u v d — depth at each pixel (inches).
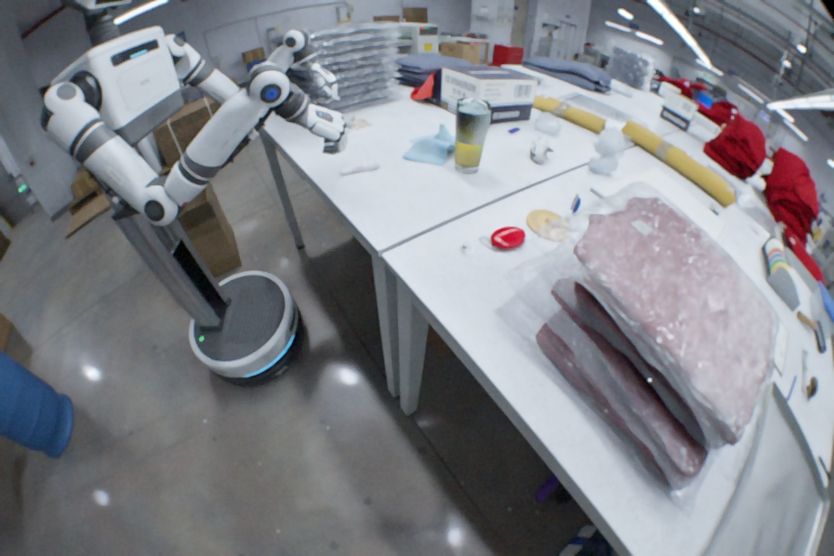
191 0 131.70
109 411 46.70
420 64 41.26
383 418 47.51
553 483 36.91
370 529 36.73
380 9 219.46
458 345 16.21
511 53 195.02
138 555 29.50
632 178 26.22
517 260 19.43
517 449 42.68
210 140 16.15
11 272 87.52
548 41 218.44
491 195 24.11
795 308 13.25
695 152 37.94
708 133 54.57
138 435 44.25
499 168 27.01
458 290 18.11
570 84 57.34
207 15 150.03
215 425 46.70
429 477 41.29
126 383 51.10
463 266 19.27
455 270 19.09
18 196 126.56
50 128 10.32
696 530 7.38
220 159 17.61
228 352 44.41
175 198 17.97
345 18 213.23
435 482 40.75
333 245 72.79
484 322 16.65
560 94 48.54
